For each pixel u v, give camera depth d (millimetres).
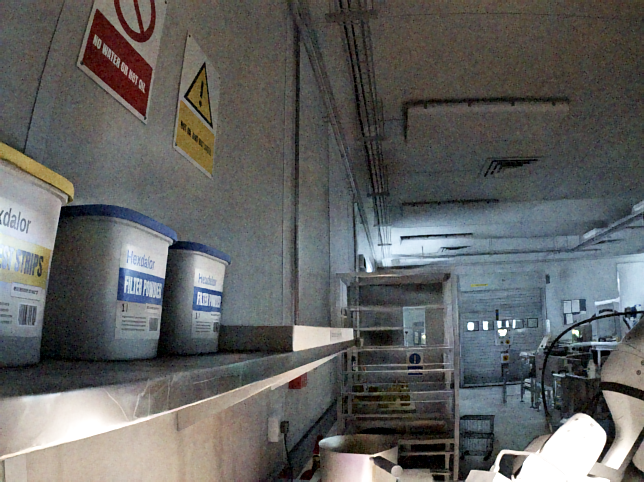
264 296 1386
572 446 554
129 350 326
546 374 5962
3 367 205
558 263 10041
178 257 445
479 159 3992
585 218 6133
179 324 437
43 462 426
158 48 748
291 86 1906
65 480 457
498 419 6056
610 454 602
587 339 4257
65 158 515
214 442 928
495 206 5248
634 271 9607
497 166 4104
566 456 547
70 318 302
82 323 300
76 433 164
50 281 309
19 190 214
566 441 565
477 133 3250
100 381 195
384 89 2822
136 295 338
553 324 9776
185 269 446
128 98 657
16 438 130
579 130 3261
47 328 304
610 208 5553
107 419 188
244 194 1235
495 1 1912
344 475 1110
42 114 466
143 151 711
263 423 1296
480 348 9940
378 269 10804
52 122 487
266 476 1282
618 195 4946
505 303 10044
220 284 511
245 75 1267
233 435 1045
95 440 532
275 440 1321
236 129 1182
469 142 3623
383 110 3111
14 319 211
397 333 4714
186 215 871
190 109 890
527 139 3507
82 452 500
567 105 2779
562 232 7107
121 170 646
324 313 2556
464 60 2451
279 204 1625
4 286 203
